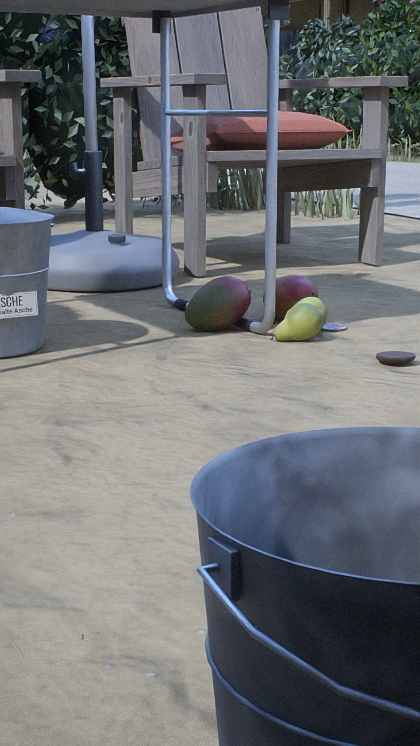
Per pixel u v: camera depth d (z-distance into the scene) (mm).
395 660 525
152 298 2734
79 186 4585
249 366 2021
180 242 3841
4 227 2002
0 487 1389
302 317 2199
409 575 763
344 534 758
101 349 2162
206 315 2298
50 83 4426
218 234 4092
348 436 748
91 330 2340
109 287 2807
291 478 737
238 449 706
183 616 1038
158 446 1551
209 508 666
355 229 4249
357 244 3795
